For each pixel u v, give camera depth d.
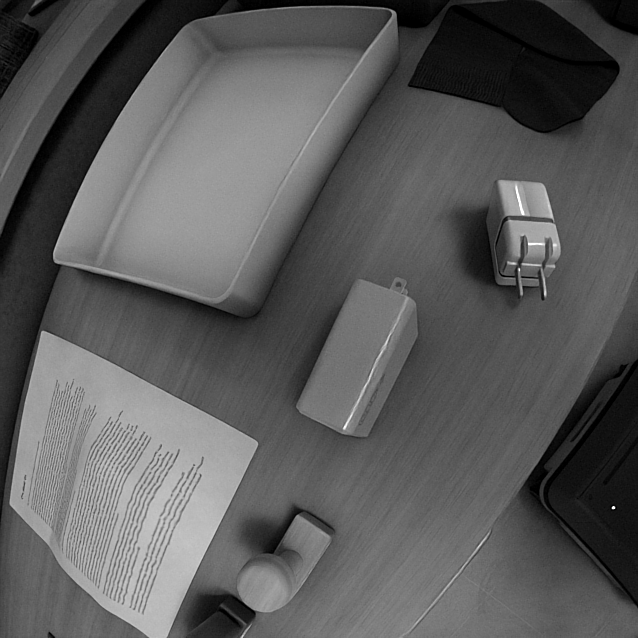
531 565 0.923
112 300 0.263
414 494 0.209
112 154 0.187
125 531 0.289
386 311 0.138
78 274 0.272
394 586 0.228
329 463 0.226
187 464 0.267
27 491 0.370
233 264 0.213
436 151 0.139
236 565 0.274
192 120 0.185
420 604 0.223
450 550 0.207
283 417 0.231
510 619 0.983
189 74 0.159
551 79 0.073
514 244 0.113
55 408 0.319
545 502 0.729
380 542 0.225
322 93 0.145
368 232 0.176
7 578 0.442
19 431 0.355
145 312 0.253
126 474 0.277
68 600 0.383
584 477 0.625
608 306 0.129
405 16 0.082
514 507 0.911
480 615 1.022
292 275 0.203
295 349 0.216
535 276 0.131
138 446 0.277
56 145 0.182
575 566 0.862
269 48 0.135
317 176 0.159
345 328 0.147
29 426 0.344
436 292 0.172
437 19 0.079
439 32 0.086
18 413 0.350
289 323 0.213
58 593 0.389
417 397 0.194
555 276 0.138
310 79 0.142
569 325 0.144
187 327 0.242
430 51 0.099
